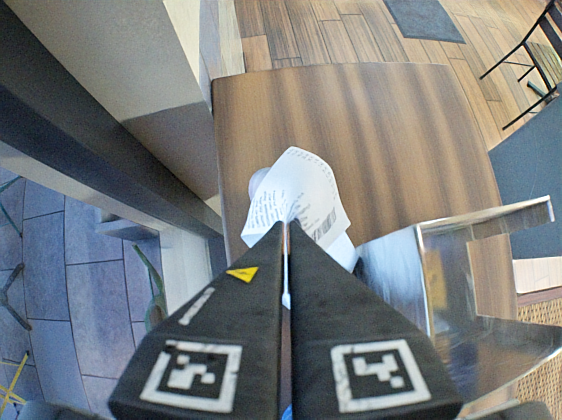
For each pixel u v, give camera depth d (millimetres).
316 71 284
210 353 58
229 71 523
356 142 265
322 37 1485
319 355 58
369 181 257
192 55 208
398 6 1550
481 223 189
